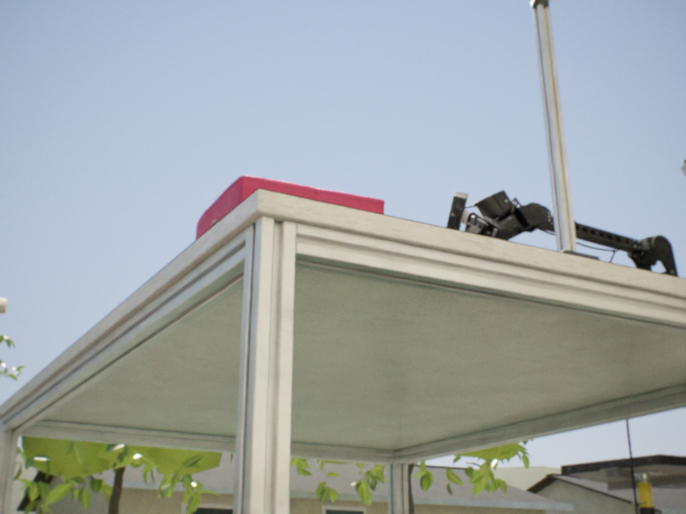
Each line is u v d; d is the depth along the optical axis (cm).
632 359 167.1
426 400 203.0
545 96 138.8
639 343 156.3
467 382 185.5
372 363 170.2
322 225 106.3
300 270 121.2
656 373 178.0
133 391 195.5
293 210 104.4
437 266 114.0
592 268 124.1
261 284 100.2
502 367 173.1
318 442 261.2
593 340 154.5
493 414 219.1
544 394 196.8
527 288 118.5
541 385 188.2
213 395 198.9
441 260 113.4
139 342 144.4
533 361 168.6
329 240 106.7
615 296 126.5
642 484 321.5
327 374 179.0
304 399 202.4
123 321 144.4
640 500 320.4
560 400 203.0
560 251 128.4
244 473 94.3
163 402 206.8
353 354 163.8
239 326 146.8
